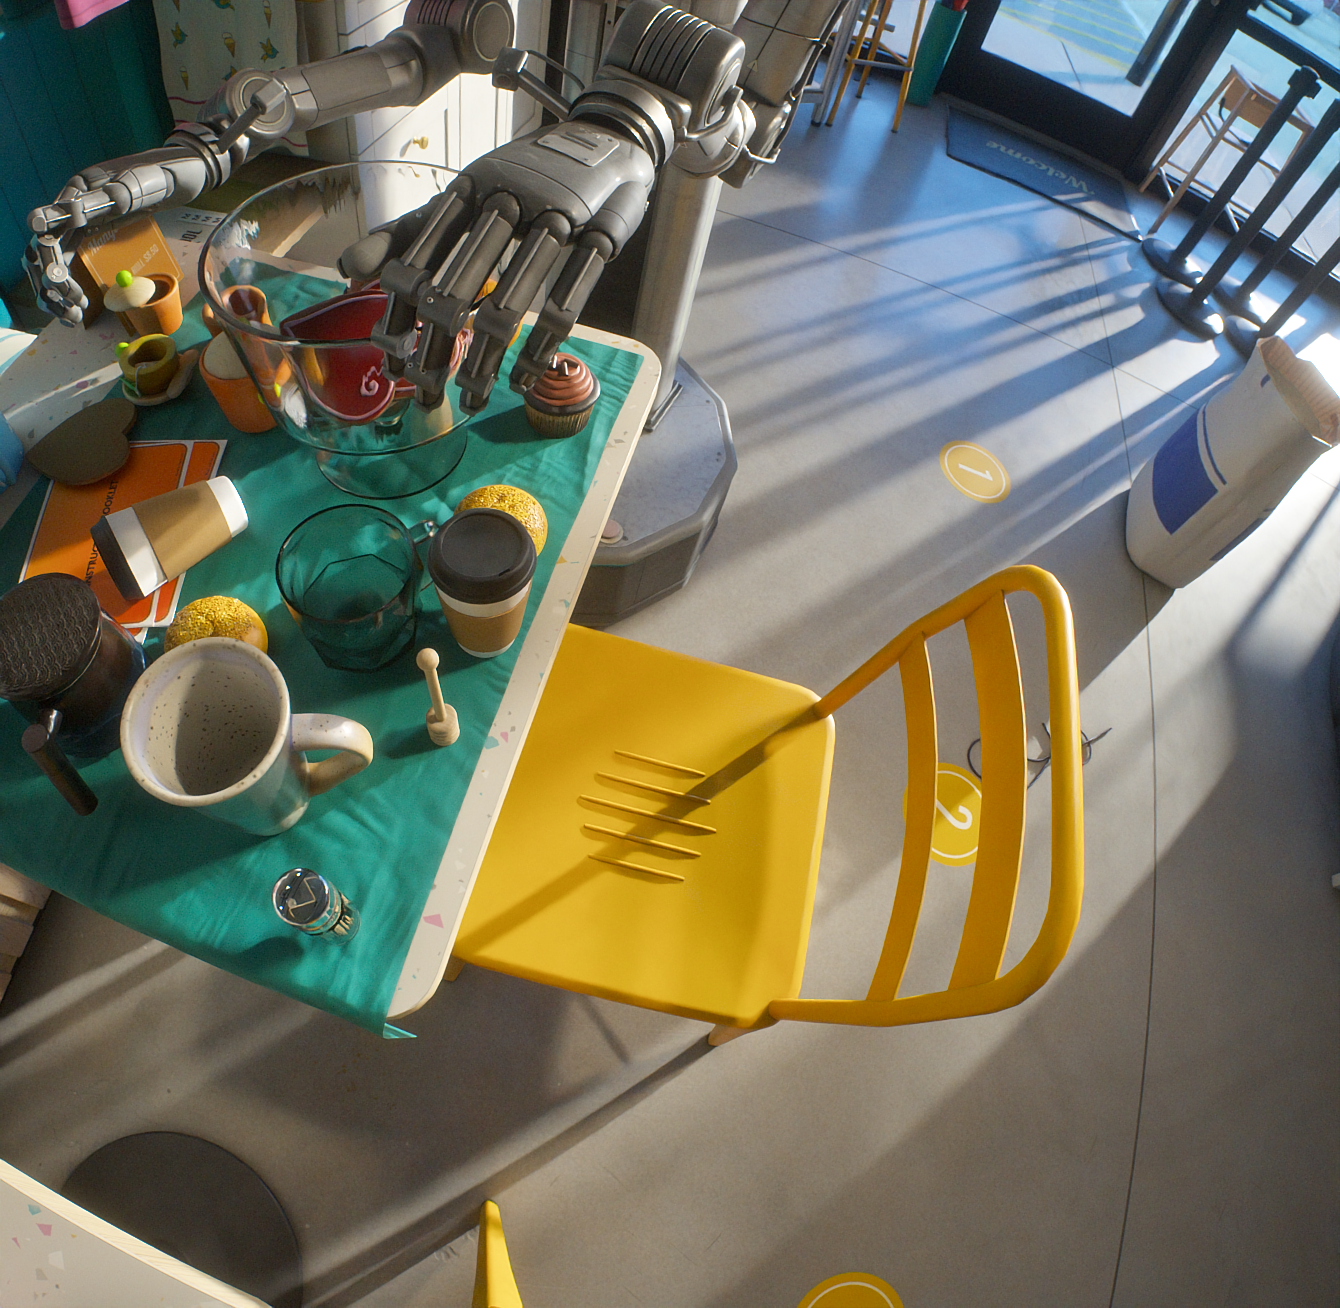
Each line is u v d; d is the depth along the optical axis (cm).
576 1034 111.3
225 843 45.4
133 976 103.5
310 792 45.5
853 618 152.5
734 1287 96.8
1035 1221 105.1
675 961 75.9
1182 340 233.1
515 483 61.1
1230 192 225.4
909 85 280.6
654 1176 103.2
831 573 156.7
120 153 112.7
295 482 58.2
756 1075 112.0
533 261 34.1
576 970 73.8
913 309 205.9
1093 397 203.3
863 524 164.1
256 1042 103.0
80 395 59.6
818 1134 108.8
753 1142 107.2
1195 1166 111.1
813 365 186.0
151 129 117.0
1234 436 140.4
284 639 52.2
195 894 43.6
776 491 164.4
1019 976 45.1
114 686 42.5
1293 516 199.5
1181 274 253.8
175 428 59.1
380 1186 96.9
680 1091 109.5
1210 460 146.3
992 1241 103.1
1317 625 179.2
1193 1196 108.5
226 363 53.0
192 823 45.6
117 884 42.7
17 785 44.3
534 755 83.6
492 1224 87.2
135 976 103.6
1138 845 139.3
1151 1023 122.9
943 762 141.1
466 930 73.9
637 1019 113.6
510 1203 98.7
